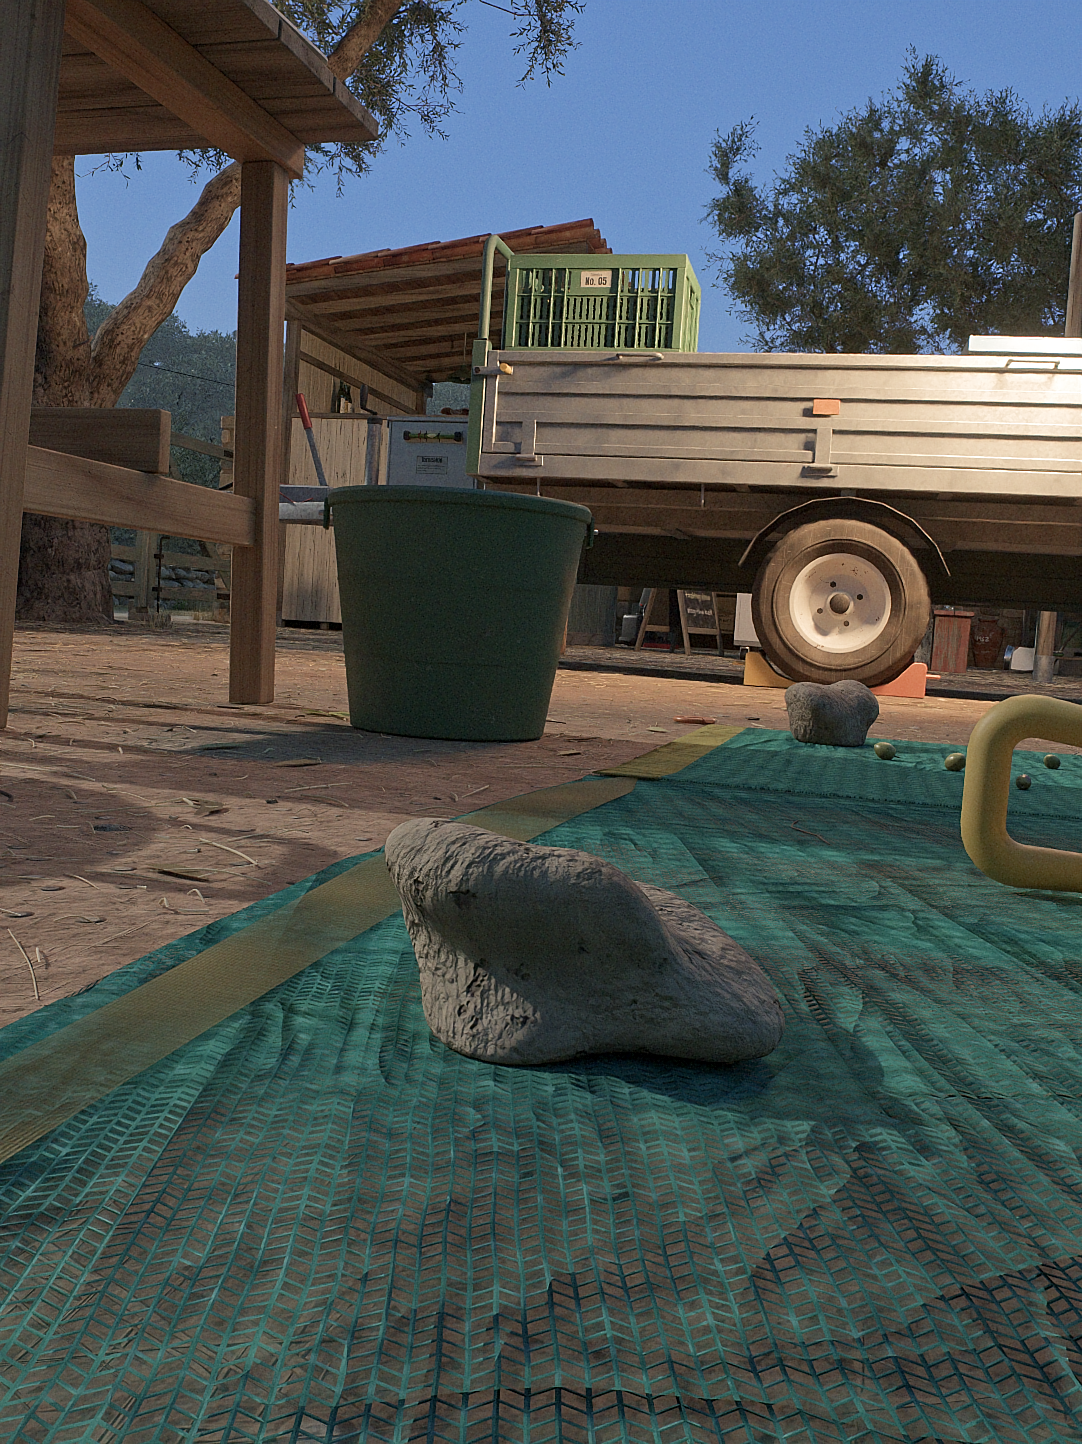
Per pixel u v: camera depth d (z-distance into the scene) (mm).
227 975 388
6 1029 328
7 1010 364
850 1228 250
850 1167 280
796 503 3570
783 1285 226
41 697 1502
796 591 3444
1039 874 610
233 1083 305
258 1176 269
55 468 1167
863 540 3369
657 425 3486
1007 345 3320
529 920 336
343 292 9574
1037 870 610
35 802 743
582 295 3568
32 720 1220
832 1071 343
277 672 2487
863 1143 308
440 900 341
